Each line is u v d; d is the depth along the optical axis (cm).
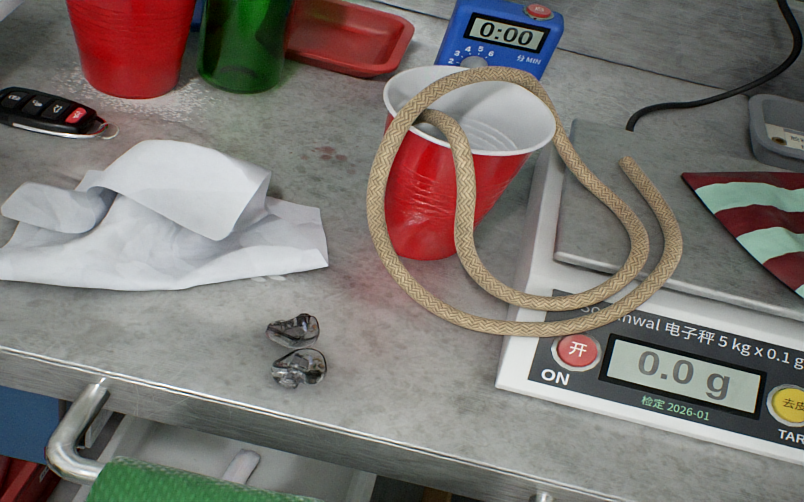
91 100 62.3
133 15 56.7
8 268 47.3
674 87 82.4
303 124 65.6
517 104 53.6
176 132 61.6
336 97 69.3
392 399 47.8
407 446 45.9
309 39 74.6
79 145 58.4
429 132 56.3
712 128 78.0
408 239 54.8
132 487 42.3
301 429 46.4
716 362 51.2
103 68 60.8
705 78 83.1
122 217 48.8
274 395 46.4
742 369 51.2
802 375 51.6
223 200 51.7
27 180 54.8
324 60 69.5
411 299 54.0
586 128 62.4
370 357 49.7
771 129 77.9
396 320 52.3
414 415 47.3
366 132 66.5
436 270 56.4
